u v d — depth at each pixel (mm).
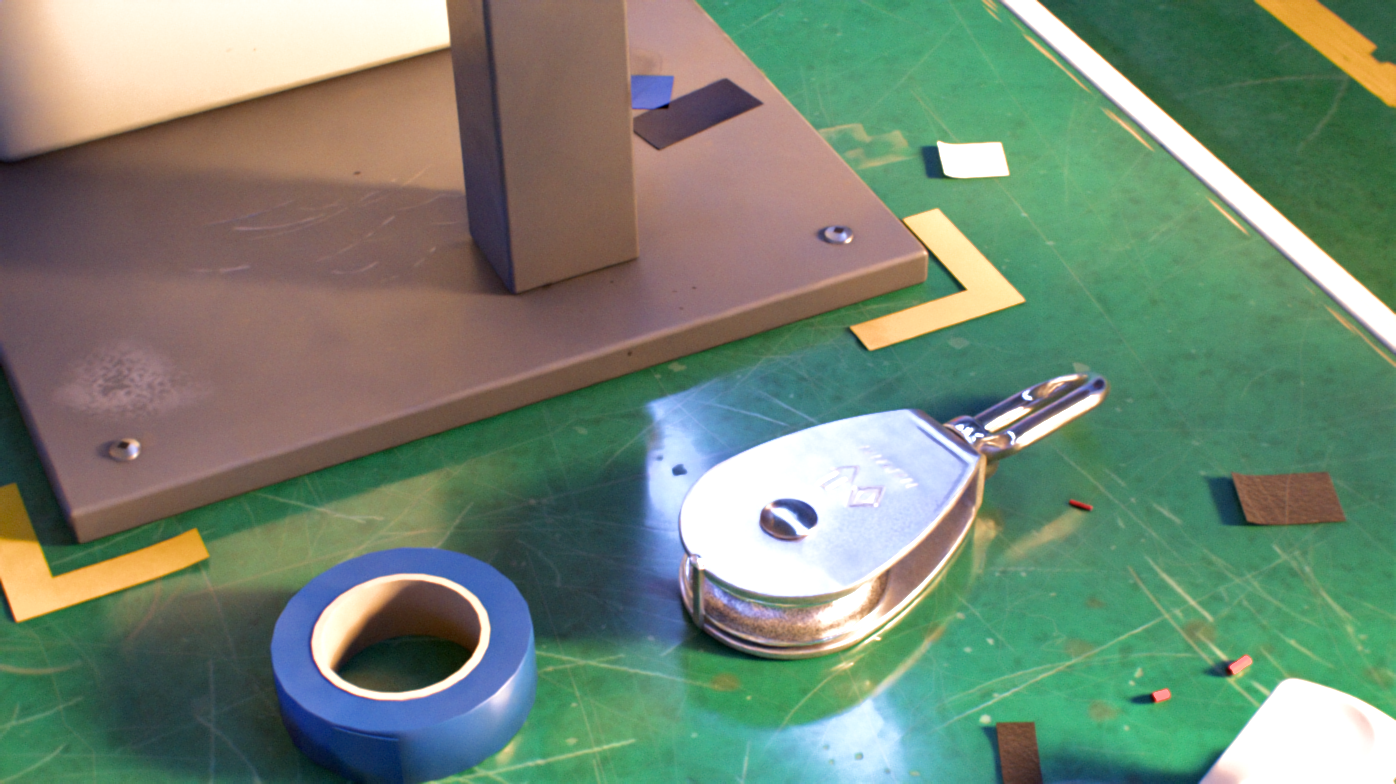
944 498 616
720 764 580
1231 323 700
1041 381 683
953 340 698
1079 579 623
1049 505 645
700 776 577
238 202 740
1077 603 617
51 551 644
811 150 751
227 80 772
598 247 702
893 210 747
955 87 798
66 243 727
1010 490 650
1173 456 658
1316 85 2241
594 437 671
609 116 676
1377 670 596
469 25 657
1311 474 650
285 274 712
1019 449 634
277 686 583
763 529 608
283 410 665
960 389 682
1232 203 744
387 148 760
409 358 680
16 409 689
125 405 669
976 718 589
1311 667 598
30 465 670
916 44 818
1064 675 598
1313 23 2320
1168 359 689
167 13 749
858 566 598
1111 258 725
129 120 765
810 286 700
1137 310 706
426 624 614
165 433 659
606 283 704
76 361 684
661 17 813
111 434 660
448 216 731
